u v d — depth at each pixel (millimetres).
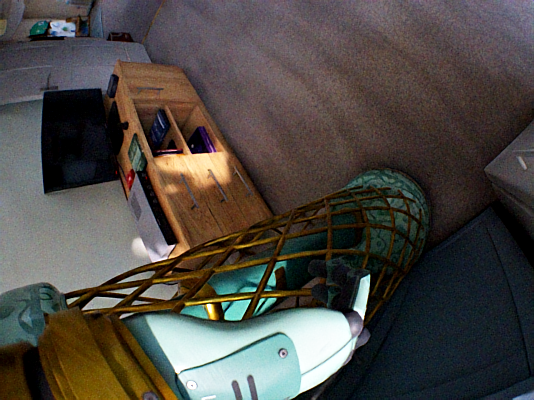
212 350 65
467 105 672
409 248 765
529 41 386
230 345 69
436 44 684
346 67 964
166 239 921
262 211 1274
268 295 289
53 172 885
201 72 1547
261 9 1160
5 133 877
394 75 841
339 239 733
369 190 743
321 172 1142
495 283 302
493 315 238
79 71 1382
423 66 751
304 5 1000
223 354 66
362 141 994
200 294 379
